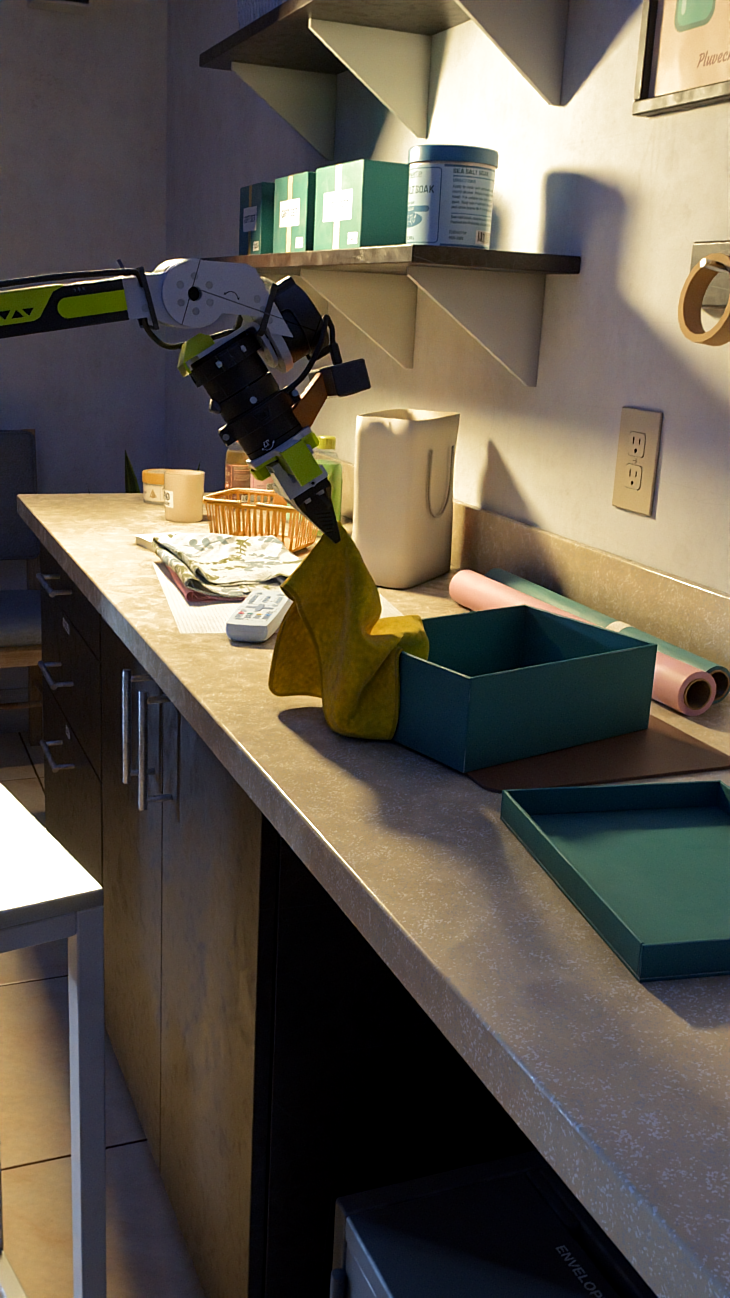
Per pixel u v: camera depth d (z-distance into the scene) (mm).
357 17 1844
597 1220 594
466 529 1896
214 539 1861
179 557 1737
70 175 3403
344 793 1010
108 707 1884
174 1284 1676
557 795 977
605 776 1068
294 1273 1358
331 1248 1368
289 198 2079
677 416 1432
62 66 3323
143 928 1739
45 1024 2257
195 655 1382
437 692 1071
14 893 1027
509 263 1557
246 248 2310
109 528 2115
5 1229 1759
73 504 2339
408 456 1713
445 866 886
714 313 1361
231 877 1303
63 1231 1761
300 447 1014
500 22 1558
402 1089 1346
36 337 3482
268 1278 1346
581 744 1143
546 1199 1260
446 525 1857
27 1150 1924
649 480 1480
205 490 3314
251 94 2771
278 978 1247
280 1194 1321
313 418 1092
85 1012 1065
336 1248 1252
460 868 884
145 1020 1764
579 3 1566
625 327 1515
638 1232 562
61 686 2165
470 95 1841
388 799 1002
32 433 3418
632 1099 630
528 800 972
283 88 2274
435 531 1822
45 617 2439
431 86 1956
